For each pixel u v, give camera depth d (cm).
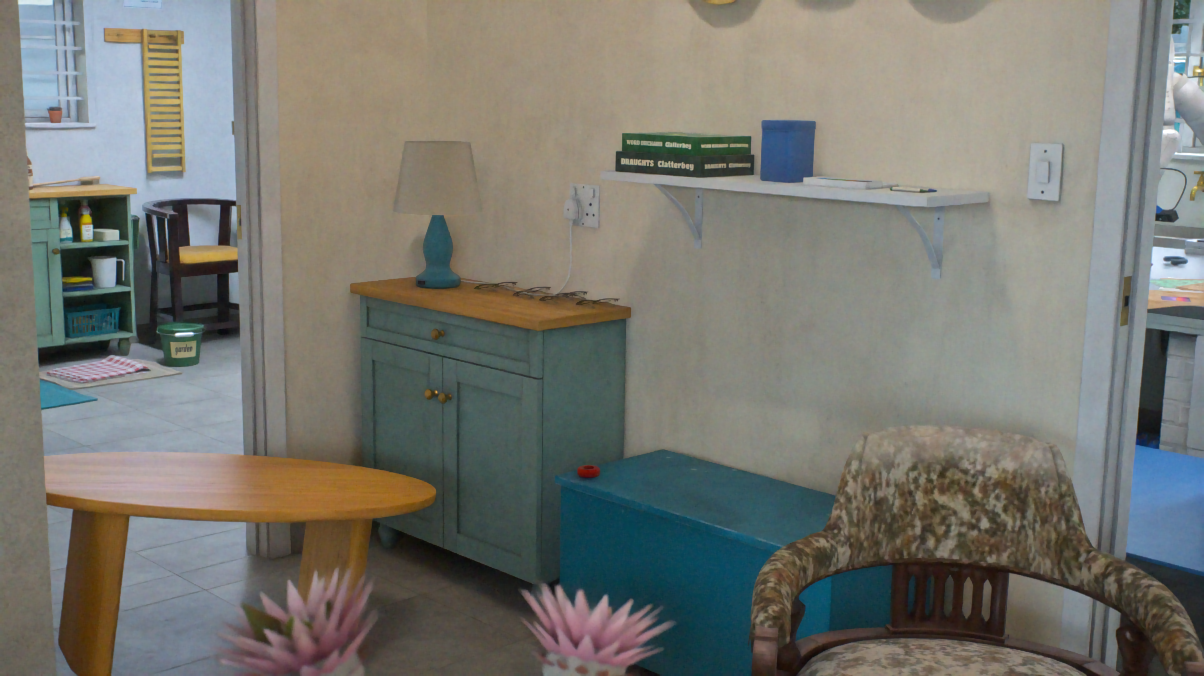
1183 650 207.9
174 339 691.2
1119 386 286.6
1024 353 298.8
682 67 359.3
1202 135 446.4
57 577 401.5
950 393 313.0
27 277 277.0
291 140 405.2
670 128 364.6
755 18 340.5
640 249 377.4
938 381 314.9
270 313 406.7
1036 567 250.2
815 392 340.3
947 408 314.0
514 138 409.2
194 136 764.3
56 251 680.6
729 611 311.5
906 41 310.9
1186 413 533.0
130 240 711.7
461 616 377.3
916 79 310.2
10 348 276.7
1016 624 307.6
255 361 411.3
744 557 306.4
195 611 377.8
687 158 331.8
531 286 411.2
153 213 717.6
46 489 301.2
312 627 70.6
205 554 423.0
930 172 310.3
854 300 328.9
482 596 392.3
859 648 247.5
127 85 733.9
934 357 314.9
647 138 341.0
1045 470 250.8
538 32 396.7
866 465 255.5
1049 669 238.4
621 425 387.2
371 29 418.8
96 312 709.7
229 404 617.7
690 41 356.3
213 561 417.0
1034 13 288.4
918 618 261.4
